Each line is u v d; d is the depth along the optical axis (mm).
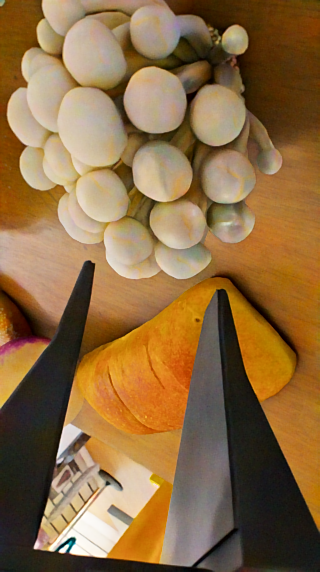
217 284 313
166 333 329
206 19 217
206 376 172
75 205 206
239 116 175
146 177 181
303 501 145
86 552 5835
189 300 317
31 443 134
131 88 170
